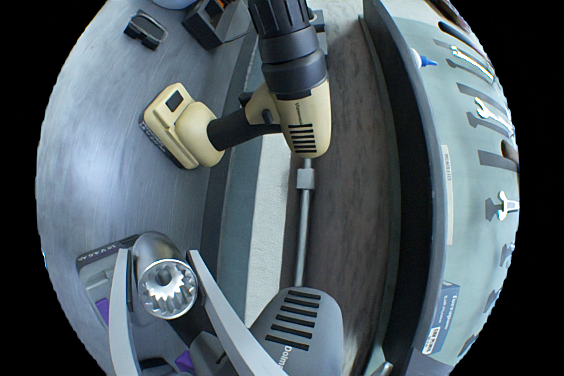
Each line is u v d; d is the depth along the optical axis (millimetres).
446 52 209
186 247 279
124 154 171
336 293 242
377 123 270
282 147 326
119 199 166
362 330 211
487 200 150
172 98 183
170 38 202
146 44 161
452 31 146
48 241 52
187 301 64
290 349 66
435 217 123
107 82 126
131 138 178
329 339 75
